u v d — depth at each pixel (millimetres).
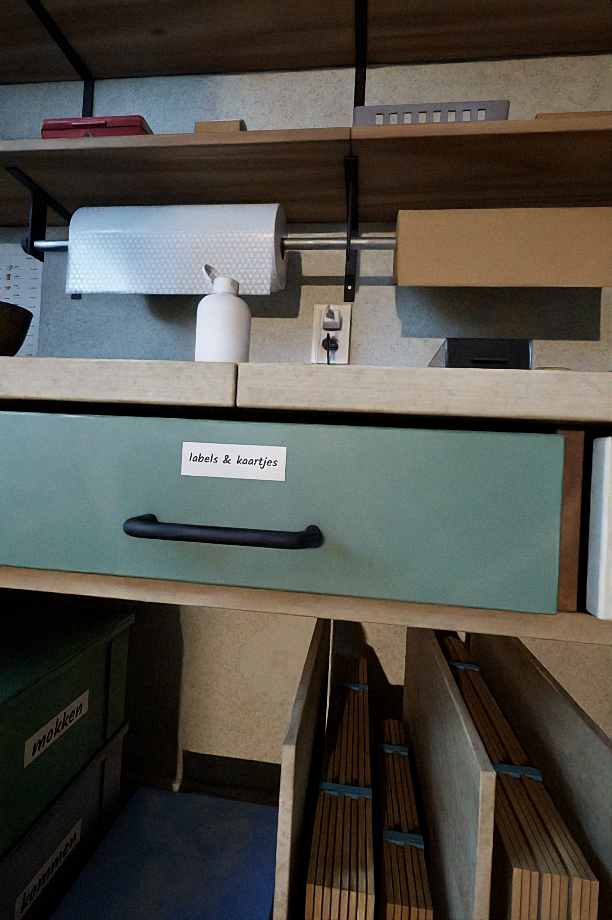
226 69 980
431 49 908
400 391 261
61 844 632
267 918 580
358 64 945
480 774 334
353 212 899
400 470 264
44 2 853
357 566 266
